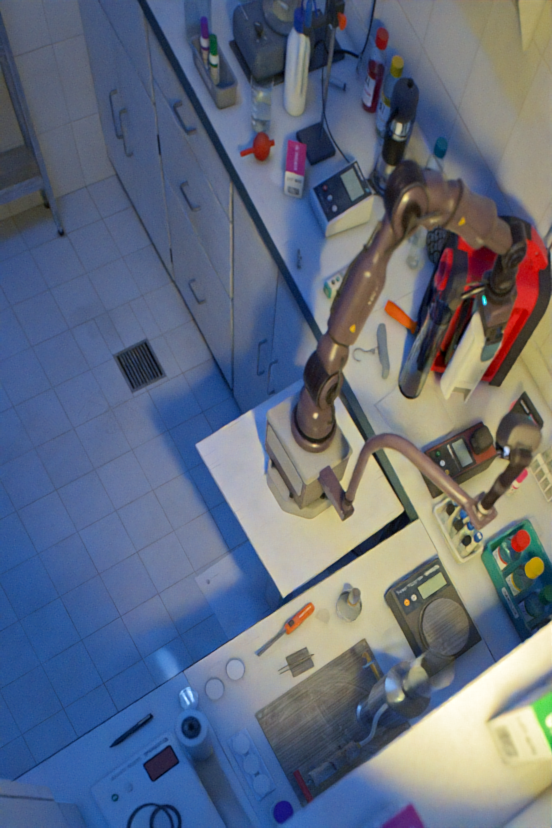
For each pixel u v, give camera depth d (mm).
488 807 699
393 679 963
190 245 1836
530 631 1269
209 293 1878
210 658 1184
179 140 1567
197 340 2219
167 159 1694
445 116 1319
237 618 2098
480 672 1295
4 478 2017
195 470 2152
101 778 1114
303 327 1428
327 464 1181
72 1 1750
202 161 1504
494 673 723
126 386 2142
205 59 1334
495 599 1325
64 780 1101
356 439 1397
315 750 1195
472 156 1304
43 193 2118
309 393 1073
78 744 1114
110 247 2200
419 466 928
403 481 1319
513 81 1146
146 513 2097
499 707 718
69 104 1962
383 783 678
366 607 1263
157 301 2208
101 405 2115
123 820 1046
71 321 2133
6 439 2035
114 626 2024
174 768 1074
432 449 1277
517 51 1113
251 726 1182
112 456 2099
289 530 1335
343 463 1226
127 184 2106
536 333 1367
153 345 2183
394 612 1252
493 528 1348
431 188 773
